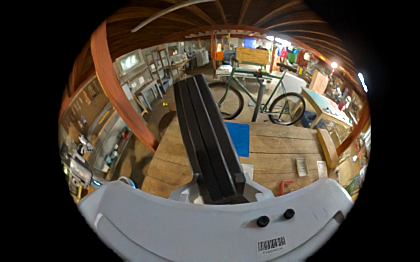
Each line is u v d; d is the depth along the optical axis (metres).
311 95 1.086
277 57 3.913
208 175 0.070
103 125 0.869
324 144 0.475
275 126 0.701
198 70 4.539
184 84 0.100
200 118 0.085
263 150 0.582
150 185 0.470
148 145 0.705
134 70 1.745
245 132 0.686
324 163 0.409
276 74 4.025
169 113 1.388
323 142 0.492
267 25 1.230
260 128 0.700
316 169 0.413
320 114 0.886
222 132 0.128
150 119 2.193
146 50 1.834
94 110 0.840
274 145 0.595
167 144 0.668
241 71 0.915
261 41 4.613
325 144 0.462
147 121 2.157
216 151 0.075
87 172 0.272
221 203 0.099
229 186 0.066
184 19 0.994
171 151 0.628
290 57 2.606
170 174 0.523
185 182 0.492
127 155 1.523
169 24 1.069
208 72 4.105
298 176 0.425
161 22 0.843
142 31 0.815
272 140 0.622
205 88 0.154
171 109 1.424
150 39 1.674
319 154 0.472
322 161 0.426
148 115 2.323
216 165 0.072
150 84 2.155
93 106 0.792
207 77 3.622
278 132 0.661
